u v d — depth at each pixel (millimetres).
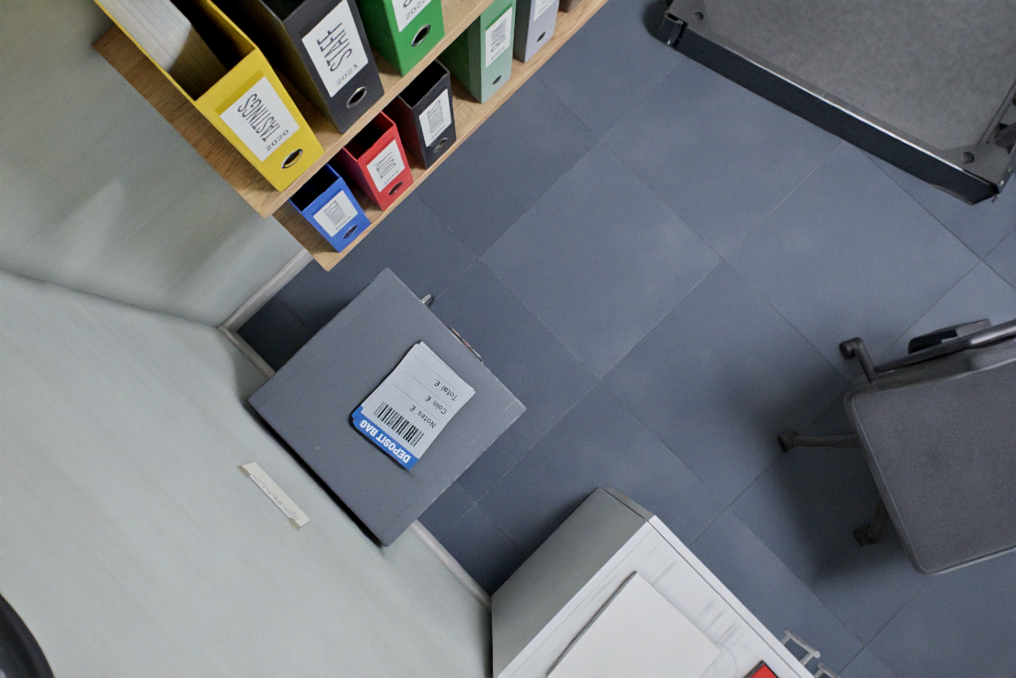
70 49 1109
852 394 2054
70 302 1520
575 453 2489
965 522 2016
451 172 2561
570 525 2351
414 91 1498
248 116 885
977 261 2533
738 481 2481
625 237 2543
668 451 2489
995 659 2441
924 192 2550
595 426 2496
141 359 1580
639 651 1699
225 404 1805
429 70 1317
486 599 2374
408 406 1869
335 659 1189
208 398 1734
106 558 907
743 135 2567
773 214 2547
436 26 1082
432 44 1116
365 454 1876
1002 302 2523
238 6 948
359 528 1890
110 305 1712
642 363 2511
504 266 2536
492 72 1466
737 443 2491
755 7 2460
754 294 2527
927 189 2551
